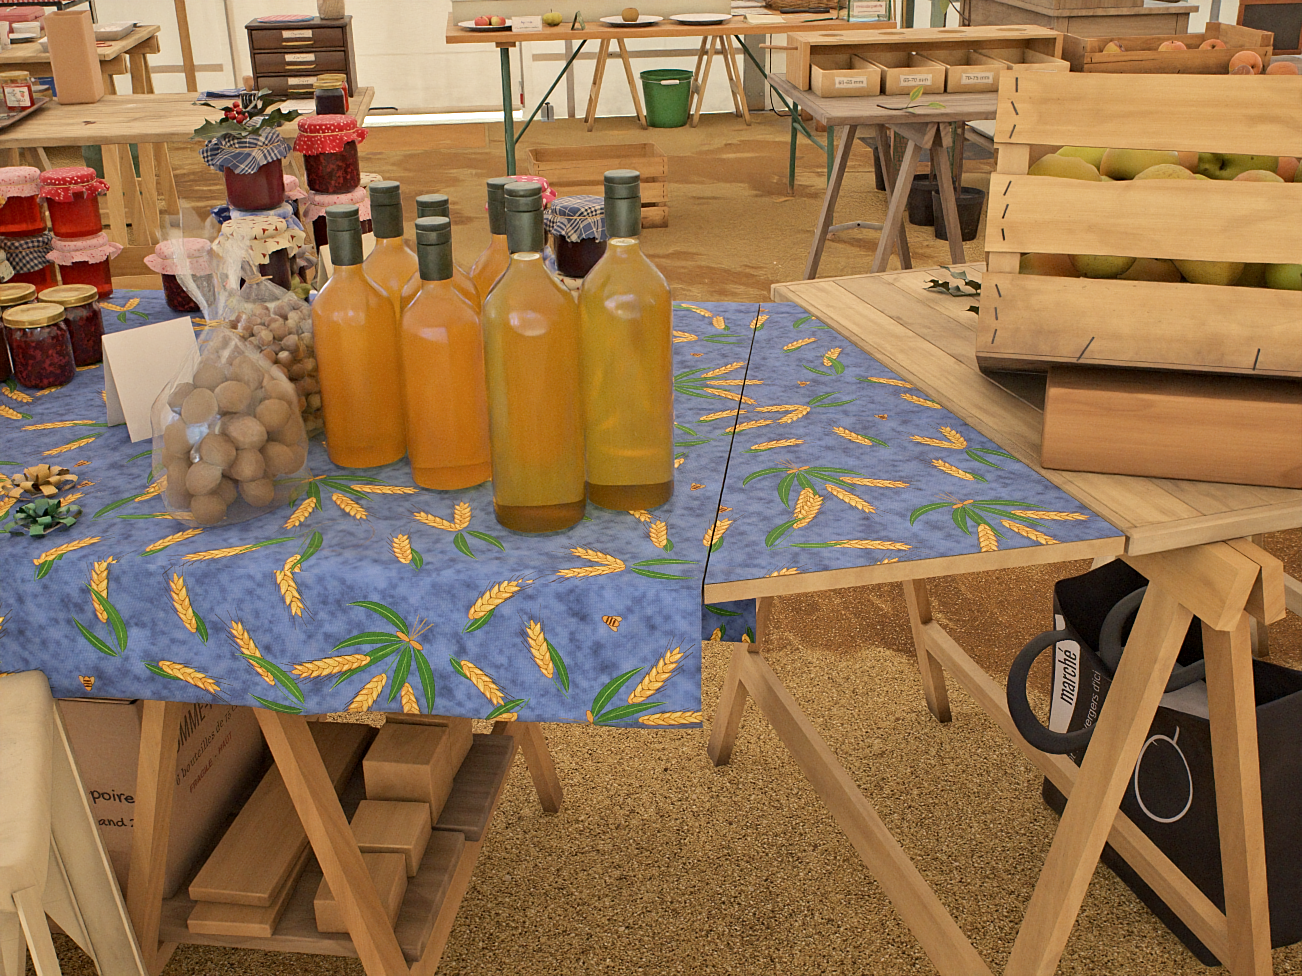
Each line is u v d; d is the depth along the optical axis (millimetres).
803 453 1422
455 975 1827
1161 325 1315
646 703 1219
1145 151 1454
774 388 1594
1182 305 1310
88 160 5475
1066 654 2004
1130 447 1350
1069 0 4812
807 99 3435
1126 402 1334
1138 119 1312
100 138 3144
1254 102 1288
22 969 1276
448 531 1271
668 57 7641
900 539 1242
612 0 5042
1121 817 1783
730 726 2211
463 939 1887
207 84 7424
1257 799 1434
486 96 7611
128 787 1575
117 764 1564
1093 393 1339
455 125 7545
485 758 1879
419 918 1599
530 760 2099
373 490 1356
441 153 6846
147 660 1272
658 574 1189
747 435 1468
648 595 1178
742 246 5153
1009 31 3634
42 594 1257
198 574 1226
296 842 1669
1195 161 1508
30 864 1002
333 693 1261
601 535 1259
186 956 1866
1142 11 4856
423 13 7402
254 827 1696
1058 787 1916
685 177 6255
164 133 3156
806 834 2077
